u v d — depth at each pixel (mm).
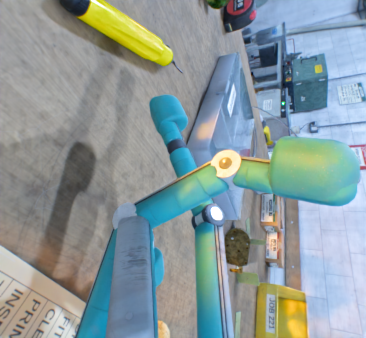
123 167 215
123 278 81
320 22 4889
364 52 3917
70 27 171
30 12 145
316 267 2409
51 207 151
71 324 158
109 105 203
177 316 286
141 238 97
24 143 138
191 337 316
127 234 98
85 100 180
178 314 289
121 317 70
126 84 224
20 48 139
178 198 104
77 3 158
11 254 128
